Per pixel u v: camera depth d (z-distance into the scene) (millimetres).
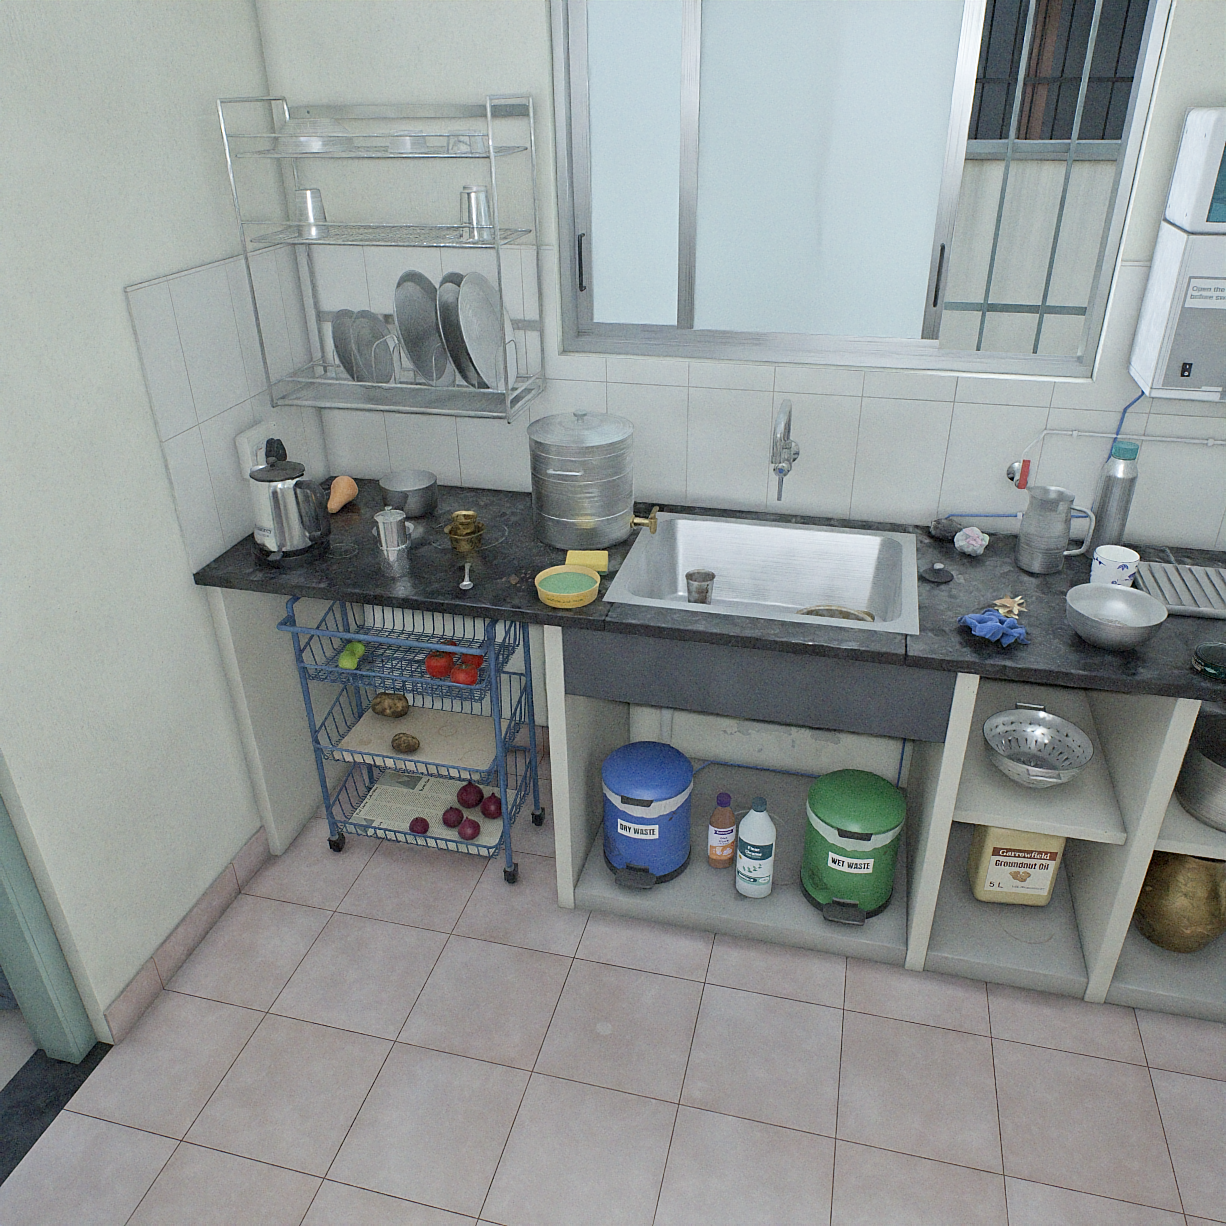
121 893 2055
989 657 1812
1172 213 1858
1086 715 2336
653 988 2194
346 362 2308
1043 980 2153
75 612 1850
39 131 1654
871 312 2205
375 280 2395
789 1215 1752
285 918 2392
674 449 2407
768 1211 1759
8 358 1644
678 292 2280
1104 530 2125
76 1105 1958
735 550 2389
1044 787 2104
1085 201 3629
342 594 2092
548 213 2227
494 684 2190
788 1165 1833
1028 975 2157
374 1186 1808
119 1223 1753
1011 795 2083
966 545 2174
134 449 1956
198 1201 1787
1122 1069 1998
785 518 2389
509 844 2413
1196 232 1756
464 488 2592
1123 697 2102
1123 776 2041
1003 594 2029
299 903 2435
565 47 2111
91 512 1862
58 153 1698
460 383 2445
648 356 2350
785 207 2148
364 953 2293
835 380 2234
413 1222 1750
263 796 2493
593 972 2236
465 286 2197
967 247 3798
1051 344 3884
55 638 1809
